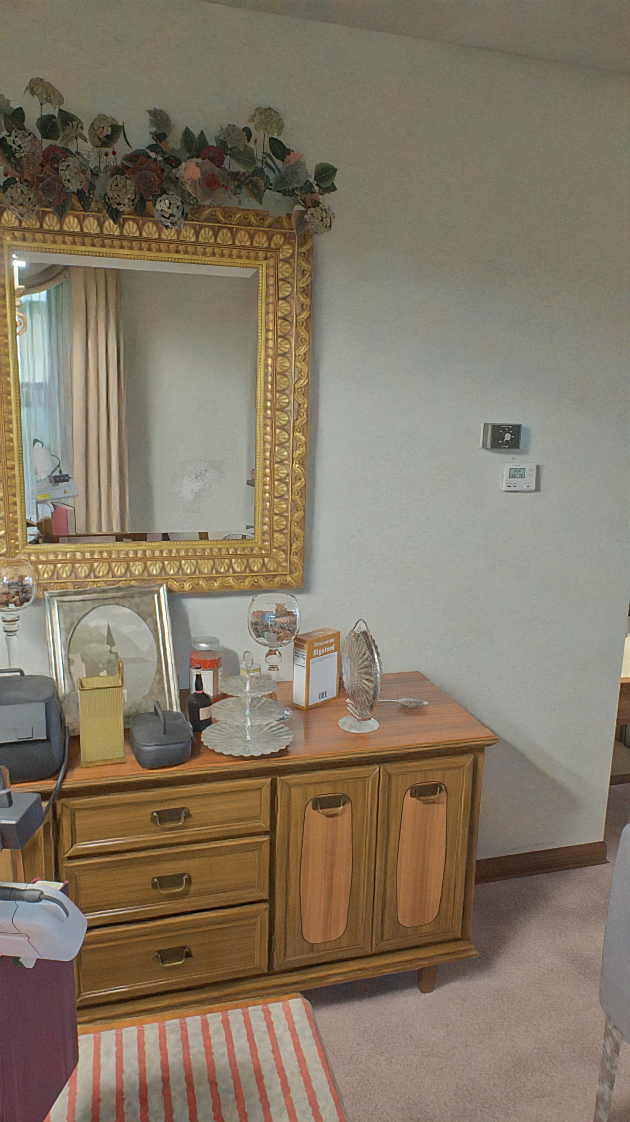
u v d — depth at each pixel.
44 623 2.067
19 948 0.711
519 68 2.123
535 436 2.361
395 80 2.039
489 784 2.571
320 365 2.134
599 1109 1.733
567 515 2.448
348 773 1.876
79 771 1.712
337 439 2.190
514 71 2.121
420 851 1.985
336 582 2.276
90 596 1.964
